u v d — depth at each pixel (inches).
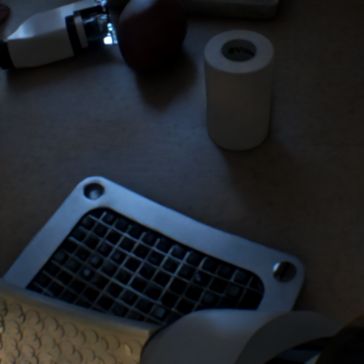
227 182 10.06
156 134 11.60
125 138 11.54
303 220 8.87
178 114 12.18
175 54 14.51
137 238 8.15
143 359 2.69
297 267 7.18
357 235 8.25
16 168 10.72
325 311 6.79
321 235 8.44
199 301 6.87
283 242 8.45
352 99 11.94
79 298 6.94
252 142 10.67
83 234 8.16
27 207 9.62
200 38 15.15
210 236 8.05
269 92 10.00
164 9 13.03
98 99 12.94
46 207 9.64
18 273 7.25
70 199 8.98
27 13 17.75
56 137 11.69
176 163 10.70
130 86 13.34
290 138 11.03
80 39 14.39
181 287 7.06
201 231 8.17
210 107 10.39
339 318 6.56
